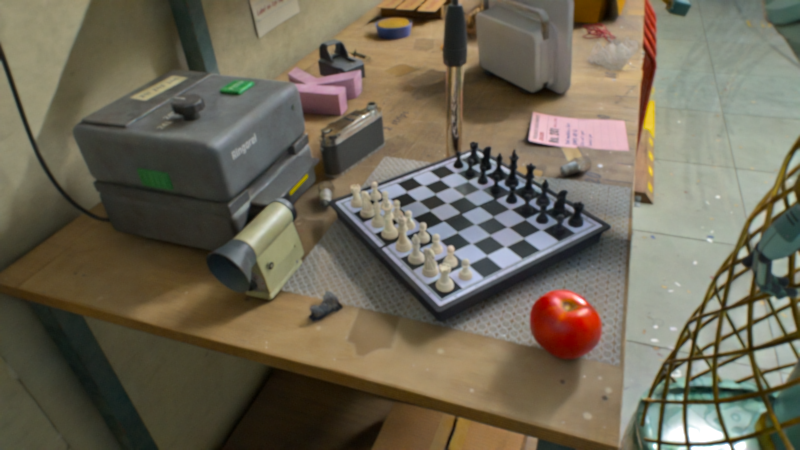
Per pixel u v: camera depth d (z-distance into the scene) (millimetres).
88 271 660
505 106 979
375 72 1146
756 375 831
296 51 1241
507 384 498
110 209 683
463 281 571
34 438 678
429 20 1422
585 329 476
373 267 639
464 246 618
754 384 1195
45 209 727
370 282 618
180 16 844
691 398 1195
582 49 1191
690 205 2088
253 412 1250
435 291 561
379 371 517
